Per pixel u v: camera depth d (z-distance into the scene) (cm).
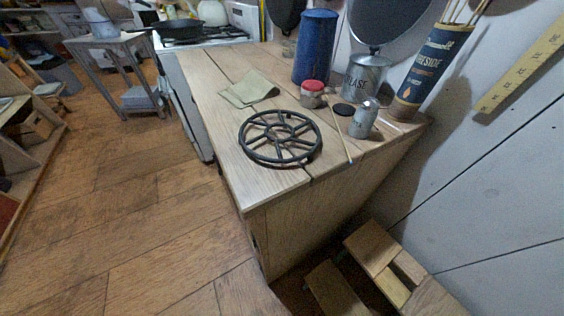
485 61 34.6
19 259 95.5
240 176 29.9
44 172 135.5
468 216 45.6
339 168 33.3
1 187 112.8
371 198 74.4
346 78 48.3
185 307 82.7
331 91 54.9
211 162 148.3
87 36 149.4
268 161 30.3
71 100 221.7
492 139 37.3
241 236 106.5
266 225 34.7
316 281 73.1
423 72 34.9
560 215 32.7
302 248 71.7
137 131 178.8
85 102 218.8
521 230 37.9
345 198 53.0
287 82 59.2
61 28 273.0
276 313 81.9
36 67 202.0
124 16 147.6
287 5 71.6
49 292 85.7
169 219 113.2
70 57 317.1
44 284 87.9
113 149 159.0
